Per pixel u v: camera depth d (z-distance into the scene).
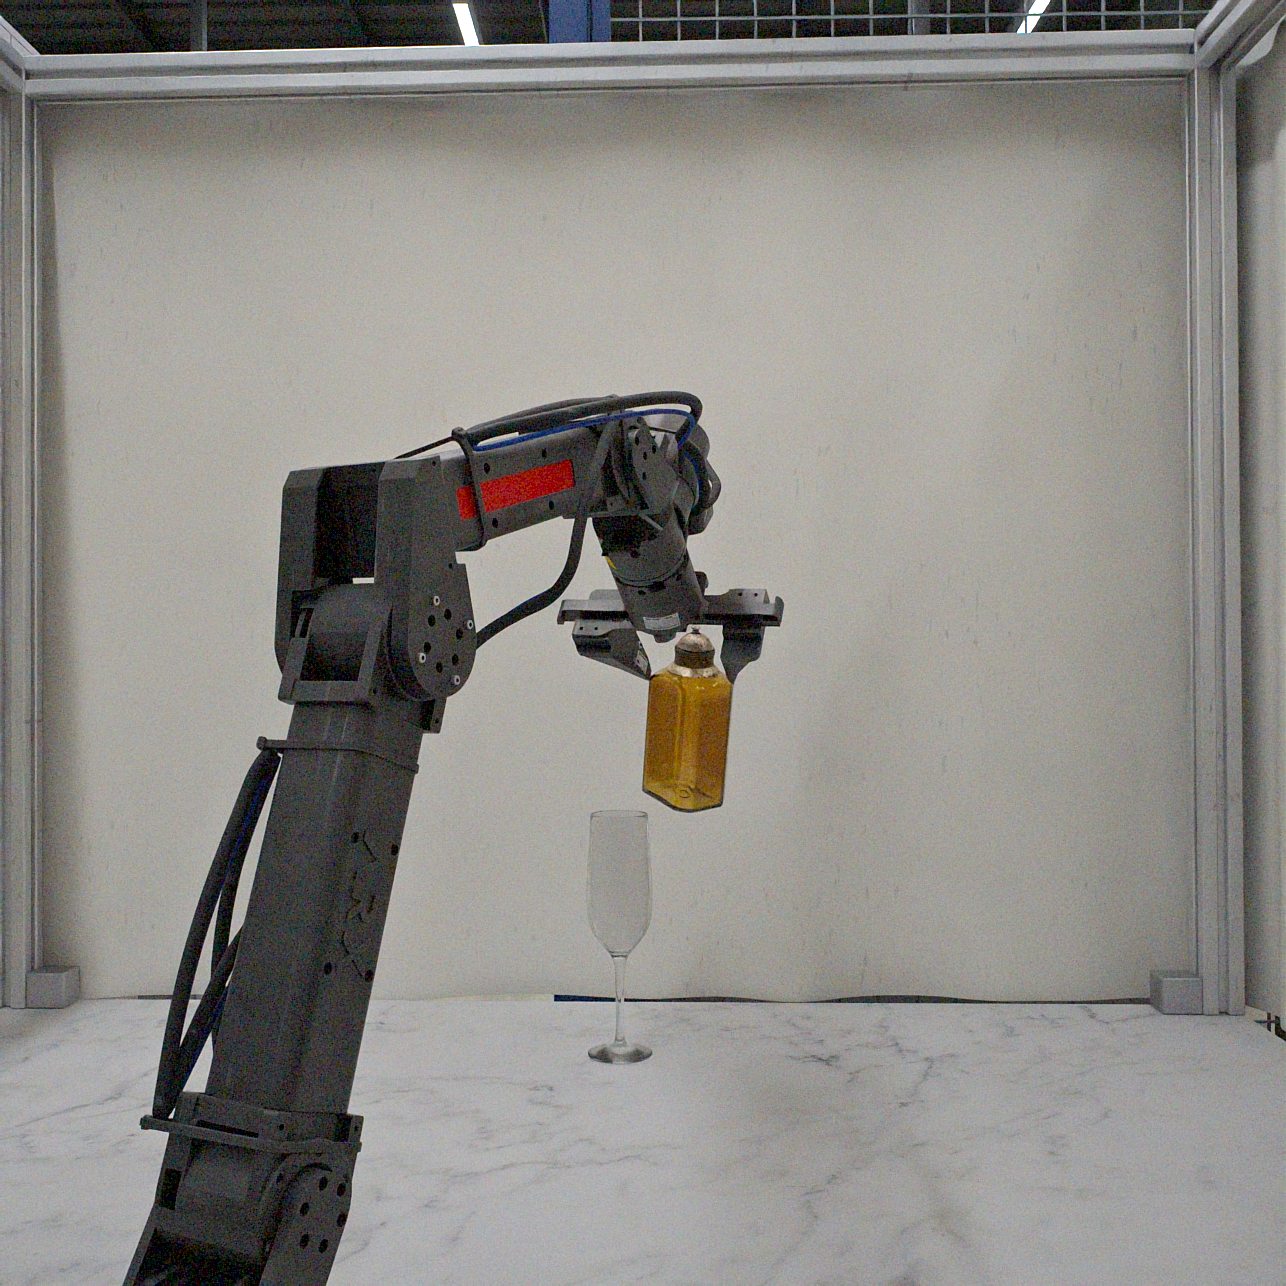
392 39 8.660
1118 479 1.359
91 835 1.379
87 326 1.388
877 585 1.373
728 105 1.377
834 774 1.362
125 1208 0.854
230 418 1.396
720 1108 1.035
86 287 1.389
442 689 0.644
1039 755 1.351
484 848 1.382
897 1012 1.307
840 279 1.368
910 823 1.374
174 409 1.395
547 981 1.385
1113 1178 0.894
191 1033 0.604
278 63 1.336
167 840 1.392
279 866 0.613
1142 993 1.358
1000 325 1.359
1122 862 1.357
